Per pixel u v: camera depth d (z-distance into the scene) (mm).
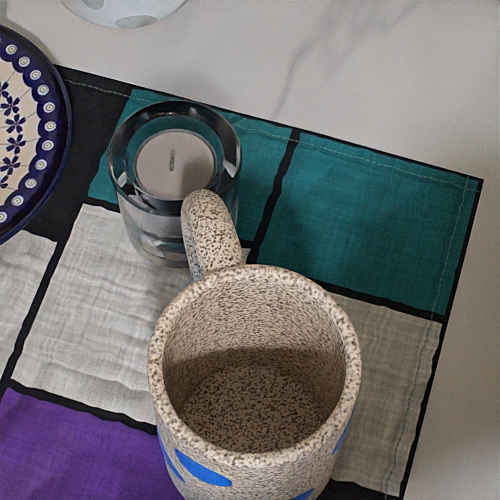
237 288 420
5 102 569
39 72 566
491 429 507
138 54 595
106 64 592
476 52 598
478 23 607
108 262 540
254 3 611
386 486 494
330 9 610
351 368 396
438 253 544
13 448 500
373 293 535
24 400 510
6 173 550
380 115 580
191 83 587
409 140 573
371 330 527
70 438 502
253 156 567
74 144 569
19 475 494
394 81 589
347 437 504
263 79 589
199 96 584
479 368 520
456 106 583
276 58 595
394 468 497
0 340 522
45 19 605
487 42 601
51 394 511
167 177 497
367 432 505
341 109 581
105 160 565
